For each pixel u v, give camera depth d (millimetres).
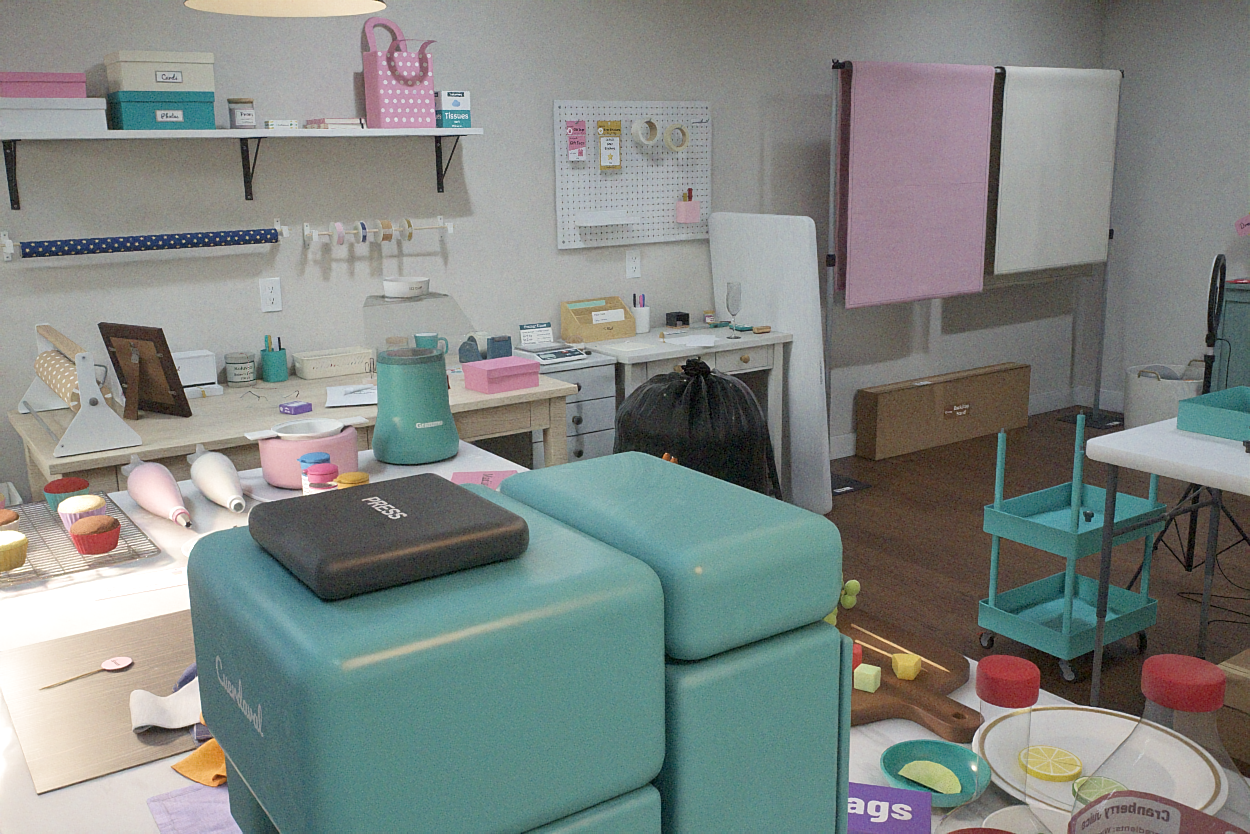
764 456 3752
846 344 5495
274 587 345
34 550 1661
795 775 407
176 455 3043
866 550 4310
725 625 375
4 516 1682
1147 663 684
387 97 3824
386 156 4052
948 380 5730
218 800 1038
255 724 344
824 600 399
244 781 373
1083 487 3553
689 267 4888
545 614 336
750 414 3668
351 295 4070
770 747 397
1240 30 5592
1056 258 5742
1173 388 5663
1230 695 2862
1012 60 5801
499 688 329
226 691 369
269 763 337
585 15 4396
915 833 835
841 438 5570
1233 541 4331
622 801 366
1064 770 1041
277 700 319
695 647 372
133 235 3632
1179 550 4247
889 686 1194
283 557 351
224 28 3676
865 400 5532
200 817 1011
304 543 342
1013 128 5385
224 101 3715
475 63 4178
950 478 5214
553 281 4524
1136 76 6062
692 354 4317
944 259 5272
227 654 361
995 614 3367
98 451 2993
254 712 343
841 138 4889
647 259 4758
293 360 3994
